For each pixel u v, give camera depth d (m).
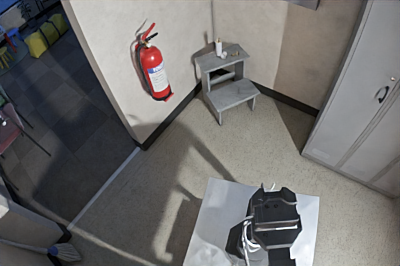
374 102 1.059
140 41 1.350
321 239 1.336
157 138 1.938
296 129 1.943
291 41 1.652
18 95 2.367
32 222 1.013
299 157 1.770
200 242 0.764
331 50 1.499
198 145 1.884
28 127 2.033
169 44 1.603
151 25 1.249
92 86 2.387
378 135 1.171
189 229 1.446
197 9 1.705
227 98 1.871
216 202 0.866
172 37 1.599
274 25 1.642
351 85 1.088
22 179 1.637
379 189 1.459
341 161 1.523
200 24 1.827
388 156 1.214
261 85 2.162
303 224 0.785
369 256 1.187
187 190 1.636
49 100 2.280
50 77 2.544
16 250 0.859
